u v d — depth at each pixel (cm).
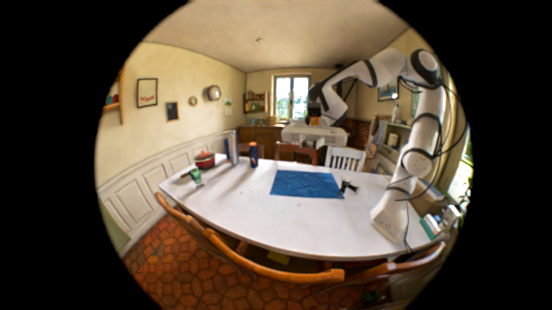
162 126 92.8
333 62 161.0
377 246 27.0
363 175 77.6
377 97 121.7
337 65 168.6
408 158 21.4
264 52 143.6
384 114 110.4
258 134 260.1
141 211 63.6
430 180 40.5
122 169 42.9
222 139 222.1
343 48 104.6
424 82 11.2
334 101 34.7
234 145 82.2
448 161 27.0
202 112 156.9
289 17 57.6
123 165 44.2
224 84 186.1
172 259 54.3
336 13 39.5
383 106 110.0
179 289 31.4
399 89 69.5
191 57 91.1
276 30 83.0
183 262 57.4
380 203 37.9
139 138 62.9
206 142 179.6
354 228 37.0
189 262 60.3
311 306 40.8
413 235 24.1
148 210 74.6
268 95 259.6
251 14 48.9
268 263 48.0
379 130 114.8
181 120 121.1
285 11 47.9
